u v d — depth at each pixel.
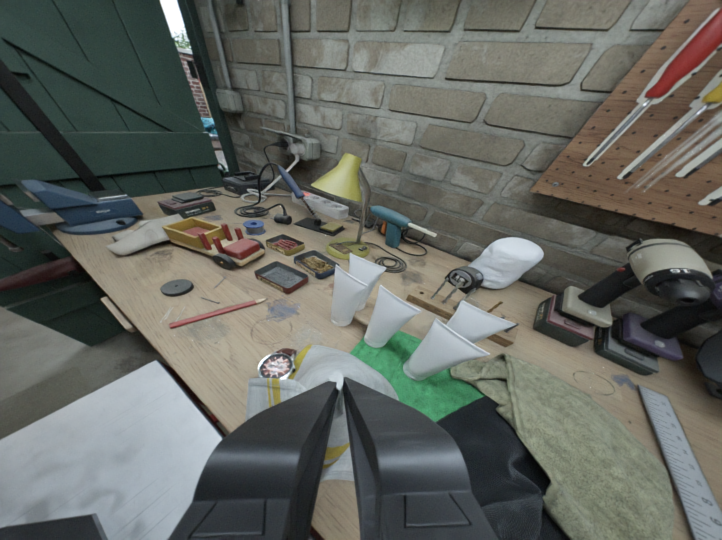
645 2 0.287
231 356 0.330
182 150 0.884
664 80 0.273
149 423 0.352
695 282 0.259
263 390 0.164
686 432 0.320
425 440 0.054
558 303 0.440
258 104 0.744
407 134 0.539
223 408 0.276
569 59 0.343
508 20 0.353
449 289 0.521
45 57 0.559
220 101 0.771
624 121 0.325
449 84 0.443
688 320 0.355
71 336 0.982
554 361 0.392
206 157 0.963
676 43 0.269
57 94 0.613
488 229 0.565
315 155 0.708
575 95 0.363
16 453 0.308
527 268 0.464
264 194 0.809
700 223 0.341
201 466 0.319
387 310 0.289
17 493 0.280
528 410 0.284
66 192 0.491
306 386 0.145
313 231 0.669
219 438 0.347
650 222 0.398
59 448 0.317
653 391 0.358
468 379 0.316
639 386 0.363
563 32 0.334
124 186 0.830
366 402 0.081
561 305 0.429
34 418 0.845
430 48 0.424
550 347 0.416
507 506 0.199
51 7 0.539
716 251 0.375
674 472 0.271
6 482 0.286
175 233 0.477
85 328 1.007
